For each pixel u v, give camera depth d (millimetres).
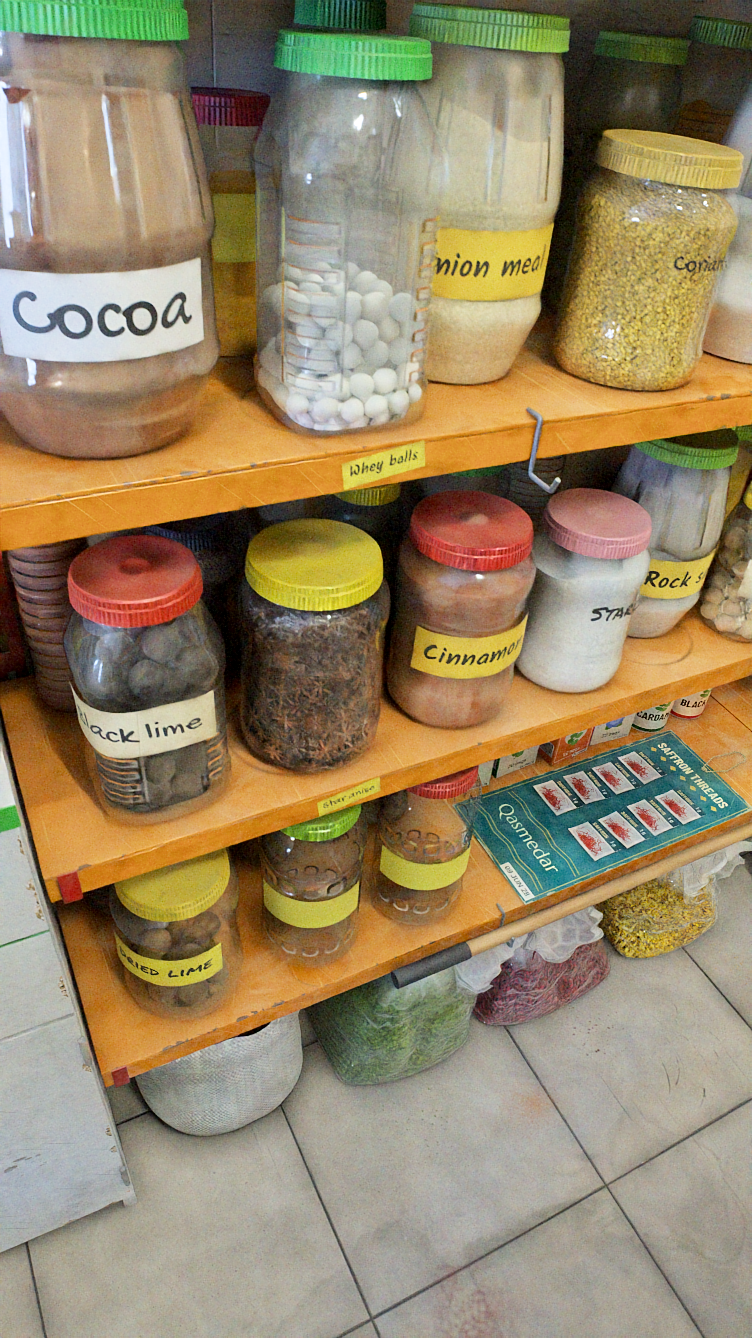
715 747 1507
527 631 998
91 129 468
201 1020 1057
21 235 488
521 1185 1295
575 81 876
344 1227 1234
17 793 860
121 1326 1119
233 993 1088
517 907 1220
